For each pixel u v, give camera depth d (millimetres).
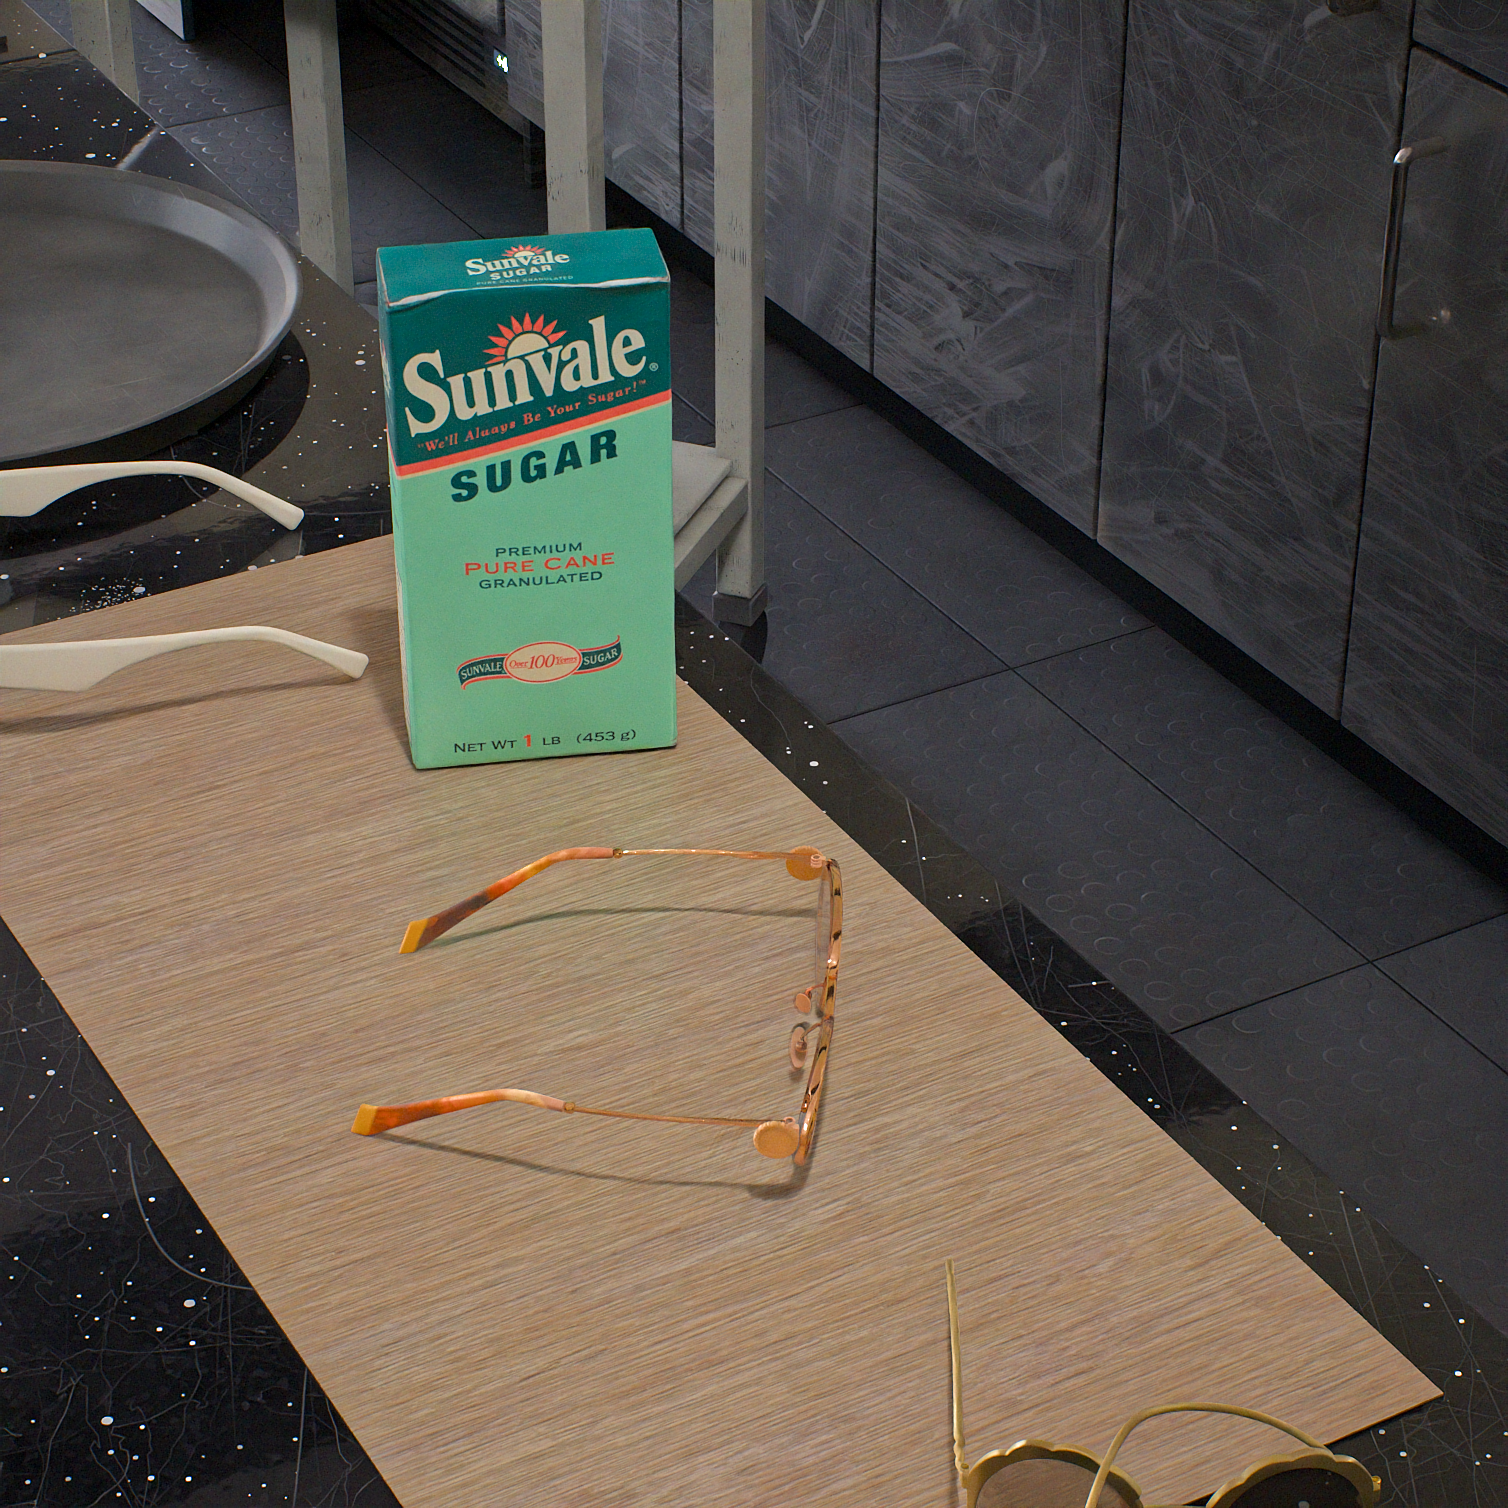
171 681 1249
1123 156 2859
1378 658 2734
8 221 1577
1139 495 2973
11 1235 997
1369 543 2705
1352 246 2625
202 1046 1069
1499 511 2556
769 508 3322
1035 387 3073
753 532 2966
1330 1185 1017
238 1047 1068
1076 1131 1035
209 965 1104
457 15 4095
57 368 1452
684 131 3533
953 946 1114
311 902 1133
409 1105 1019
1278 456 2780
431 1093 1050
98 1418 934
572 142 2468
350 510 1359
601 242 1138
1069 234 2961
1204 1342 958
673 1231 997
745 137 2774
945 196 3121
